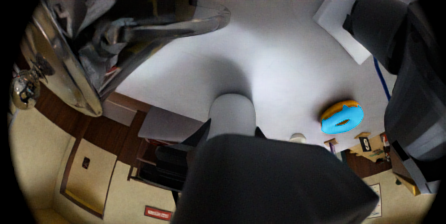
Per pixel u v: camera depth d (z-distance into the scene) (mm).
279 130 288
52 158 608
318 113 215
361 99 158
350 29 66
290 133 296
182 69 167
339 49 104
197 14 102
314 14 83
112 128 2547
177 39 127
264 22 103
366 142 251
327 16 71
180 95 217
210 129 166
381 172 1281
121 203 1156
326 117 189
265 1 85
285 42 118
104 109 2184
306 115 225
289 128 275
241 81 177
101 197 1632
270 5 87
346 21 65
